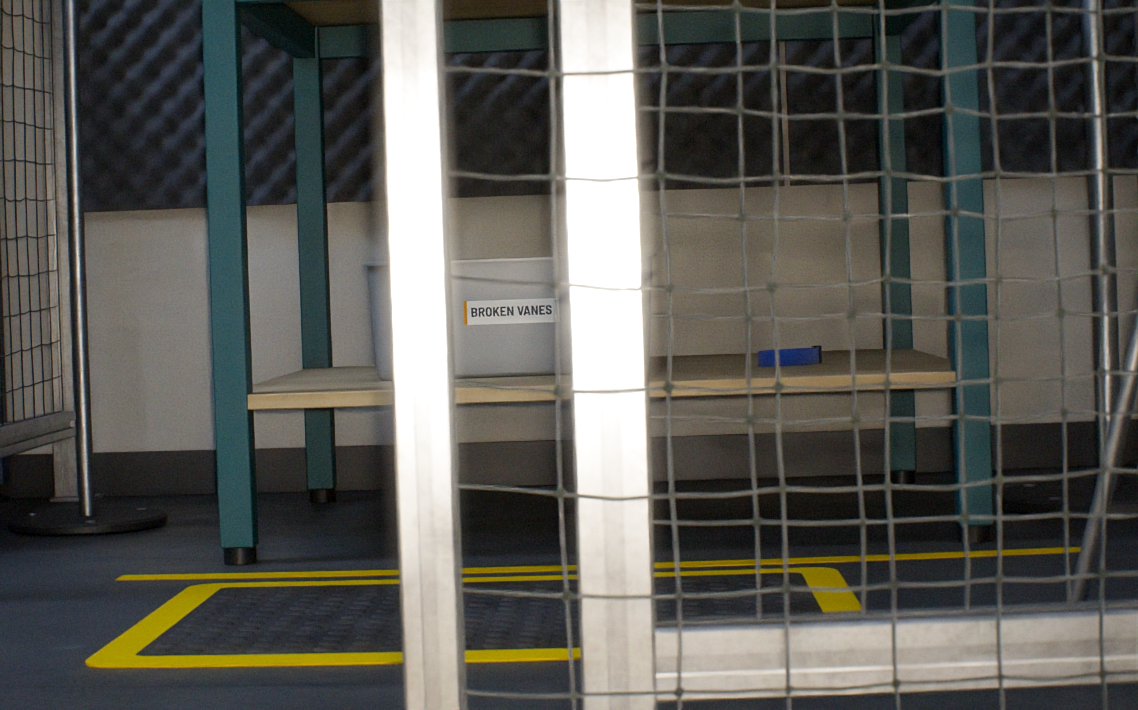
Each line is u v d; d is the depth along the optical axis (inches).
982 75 128.62
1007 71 128.71
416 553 43.11
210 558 101.10
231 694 67.22
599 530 44.49
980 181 96.50
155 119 131.65
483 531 108.59
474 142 130.45
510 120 130.15
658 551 98.45
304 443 132.01
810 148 129.23
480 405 131.44
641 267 44.49
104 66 131.89
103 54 131.66
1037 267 129.63
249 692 67.48
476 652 72.88
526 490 43.56
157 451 132.36
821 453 130.18
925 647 44.44
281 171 130.97
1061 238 129.56
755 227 130.55
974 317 44.79
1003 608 44.84
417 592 43.11
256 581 92.86
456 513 43.38
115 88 131.60
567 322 106.53
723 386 97.19
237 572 95.93
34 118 126.81
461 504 121.79
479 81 129.94
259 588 89.73
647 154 130.01
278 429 132.10
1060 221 129.56
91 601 88.06
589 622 44.50
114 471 132.49
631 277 44.46
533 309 106.45
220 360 98.34
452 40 124.87
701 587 85.88
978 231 96.50
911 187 130.05
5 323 133.03
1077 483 112.54
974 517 44.80
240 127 98.84
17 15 123.55
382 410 131.76
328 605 84.47
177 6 131.43
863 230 130.20
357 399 98.08
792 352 107.69
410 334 43.12
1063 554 91.57
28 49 132.96
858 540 99.44
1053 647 44.30
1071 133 128.04
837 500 116.62
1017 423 129.69
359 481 131.67
